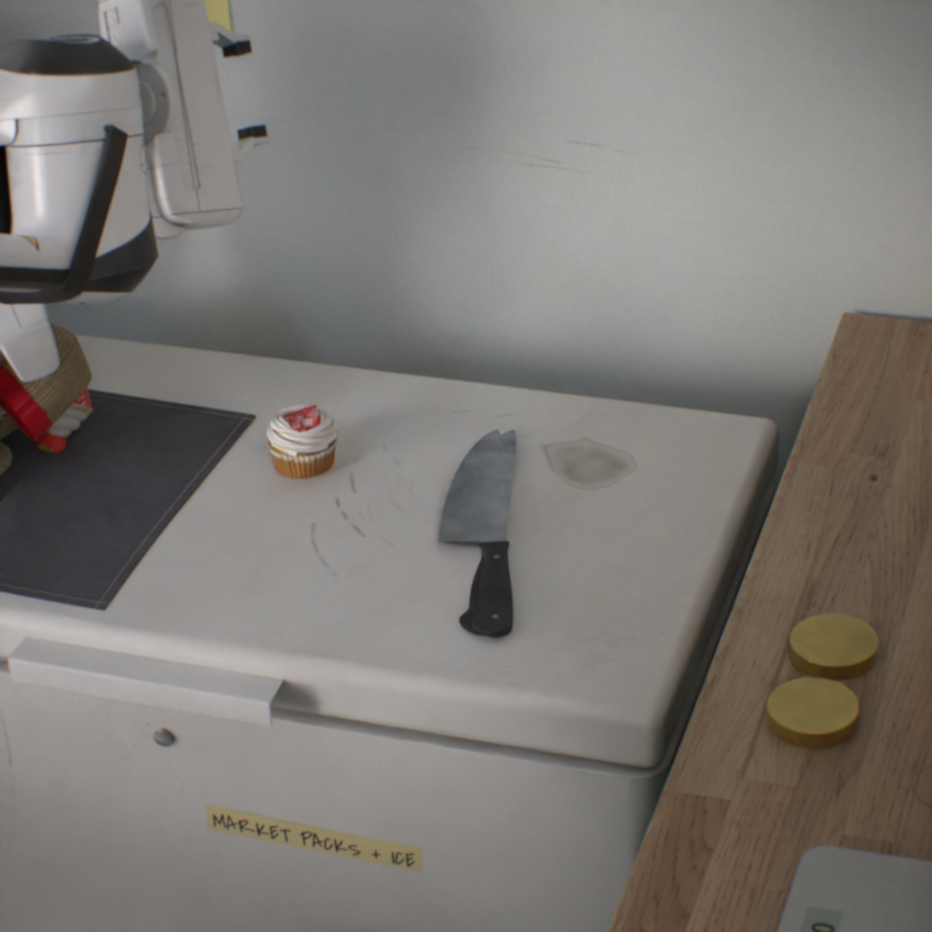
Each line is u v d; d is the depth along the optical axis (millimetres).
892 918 1600
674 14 2255
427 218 2452
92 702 2111
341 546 2152
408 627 2044
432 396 2365
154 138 1817
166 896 2211
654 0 2254
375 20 2354
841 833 1706
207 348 2619
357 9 2354
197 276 2575
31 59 1639
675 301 2414
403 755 2031
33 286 1606
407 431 2312
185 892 2200
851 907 1611
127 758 2134
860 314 2343
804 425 2174
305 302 2550
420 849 2080
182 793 2135
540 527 2164
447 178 2421
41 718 2141
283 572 2121
